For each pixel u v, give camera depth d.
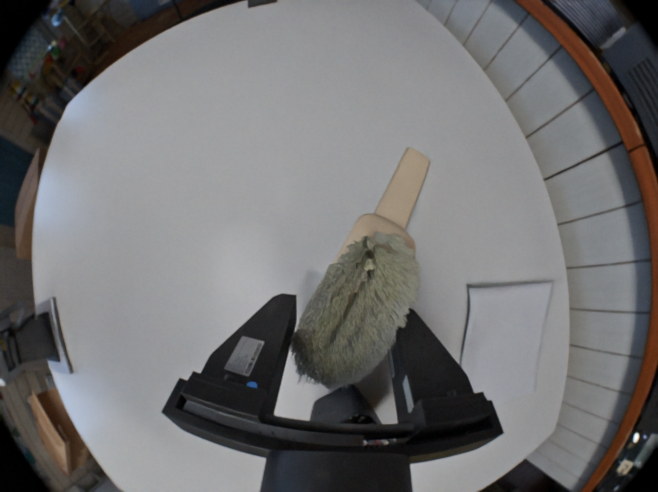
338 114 0.210
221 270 0.182
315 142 0.203
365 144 0.207
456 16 0.296
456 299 0.194
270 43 0.221
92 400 0.134
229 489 0.143
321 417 0.137
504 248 0.206
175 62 0.209
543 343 0.197
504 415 0.181
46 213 0.158
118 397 0.146
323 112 0.209
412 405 0.077
